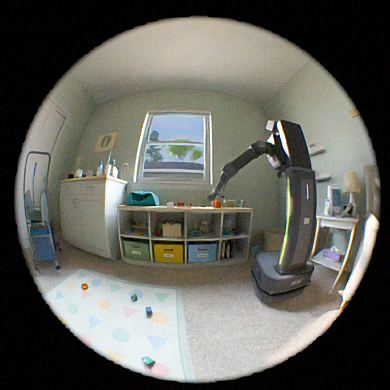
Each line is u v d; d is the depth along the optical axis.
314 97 0.414
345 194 0.413
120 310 0.329
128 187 1.279
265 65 0.573
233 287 0.689
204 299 0.577
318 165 0.779
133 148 1.288
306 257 0.414
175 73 1.009
